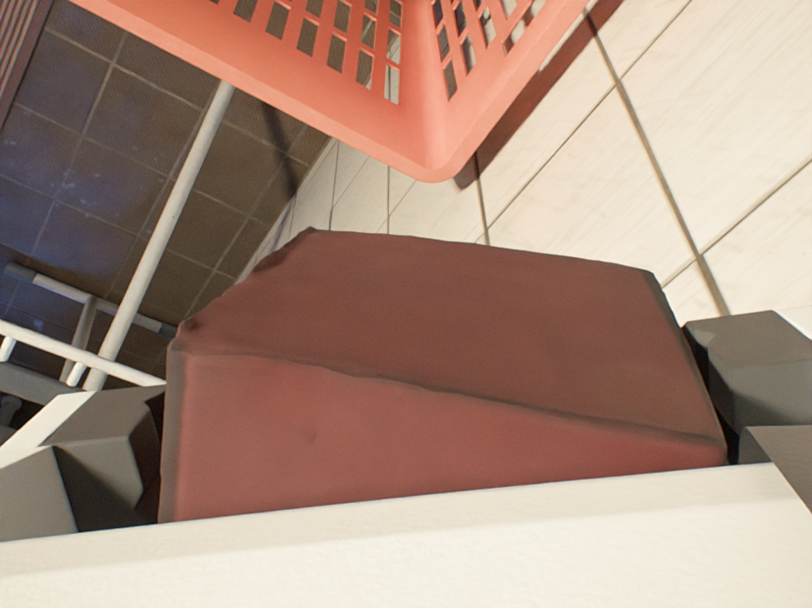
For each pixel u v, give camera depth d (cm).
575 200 55.9
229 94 120.3
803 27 43.0
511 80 64.0
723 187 43.0
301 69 68.8
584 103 60.8
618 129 54.9
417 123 74.0
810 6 43.2
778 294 36.7
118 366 49.3
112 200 144.0
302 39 123.9
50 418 9.1
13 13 121.0
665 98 51.5
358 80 128.4
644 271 11.0
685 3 54.4
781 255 37.6
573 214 55.3
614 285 10.2
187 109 131.9
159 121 133.4
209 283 157.1
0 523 8.0
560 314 9.0
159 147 136.7
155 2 63.2
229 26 66.9
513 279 10.0
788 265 36.9
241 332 7.5
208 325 7.5
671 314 9.4
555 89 66.2
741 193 41.6
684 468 6.7
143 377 49.9
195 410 7.2
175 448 7.4
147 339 167.4
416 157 69.8
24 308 161.5
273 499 7.4
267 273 9.3
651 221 47.2
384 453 7.0
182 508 7.6
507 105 65.5
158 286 157.6
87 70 127.4
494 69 67.2
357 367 7.0
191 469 7.4
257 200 144.0
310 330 7.7
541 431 6.7
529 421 6.7
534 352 7.9
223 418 7.2
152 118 133.0
